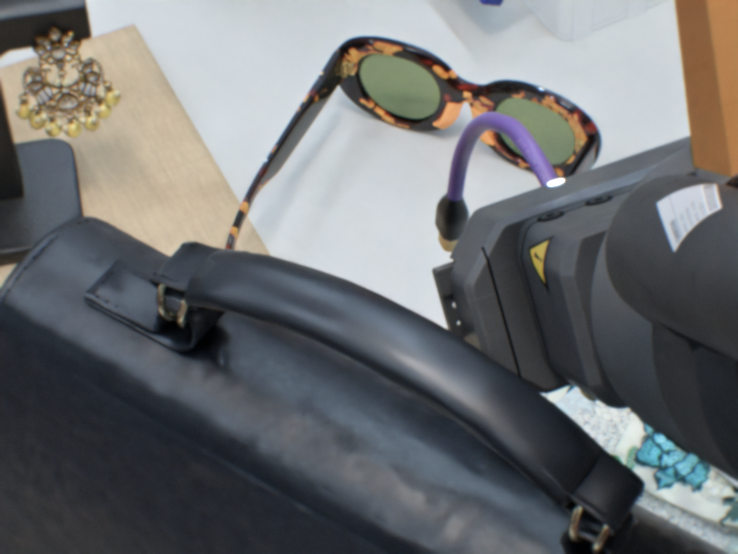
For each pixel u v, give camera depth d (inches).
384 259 35.32
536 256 21.18
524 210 21.89
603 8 39.72
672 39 39.07
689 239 15.77
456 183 28.52
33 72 33.44
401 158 37.00
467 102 36.36
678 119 37.56
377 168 36.83
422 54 36.09
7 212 35.50
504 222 21.80
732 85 17.87
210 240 35.48
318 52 38.99
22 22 32.66
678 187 16.79
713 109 18.13
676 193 16.61
